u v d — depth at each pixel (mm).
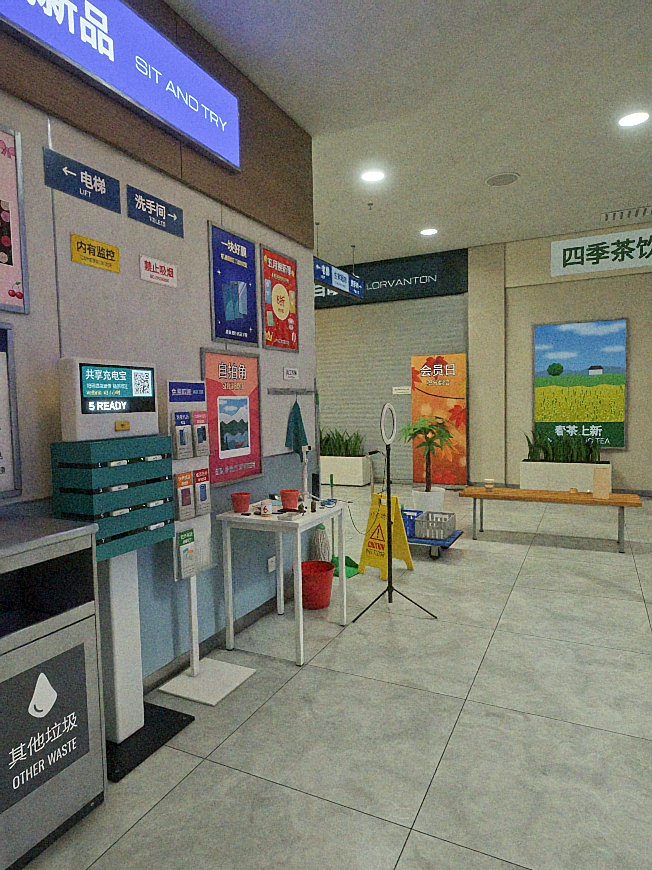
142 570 2466
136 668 2174
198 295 2800
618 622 3172
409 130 4383
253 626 3229
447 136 4497
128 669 2136
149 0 2435
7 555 1483
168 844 1639
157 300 2538
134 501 2051
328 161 4915
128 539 2026
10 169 1887
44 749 1599
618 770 1919
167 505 2211
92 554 1749
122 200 2344
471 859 1562
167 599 2613
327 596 3489
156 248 2529
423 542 4465
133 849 1623
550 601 3521
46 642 1603
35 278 1983
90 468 1877
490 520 5895
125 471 2010
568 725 2189
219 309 2946
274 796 1829
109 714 2107
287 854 1593
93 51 2105
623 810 1734
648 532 5232
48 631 1608
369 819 1720
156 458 2134
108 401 2010
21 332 1936
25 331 1950
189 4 2544
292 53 2918
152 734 2163
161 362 2565
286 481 3619
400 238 7301
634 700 2357
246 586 3210
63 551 1652
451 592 3724
